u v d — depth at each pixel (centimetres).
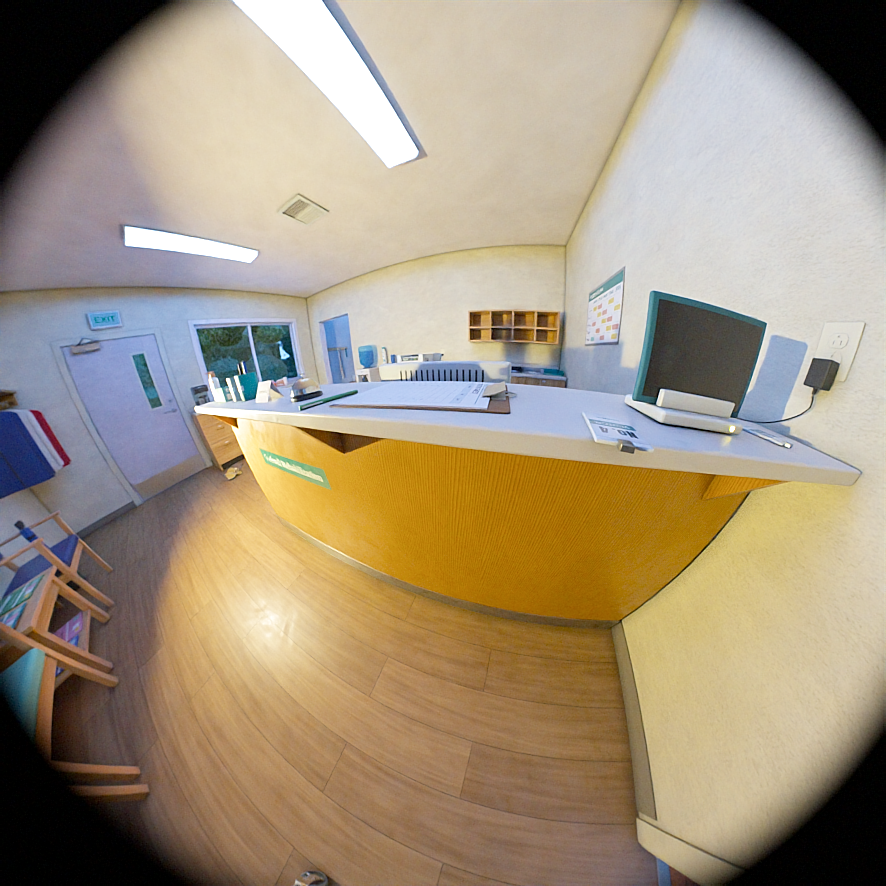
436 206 126.4
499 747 29.2
